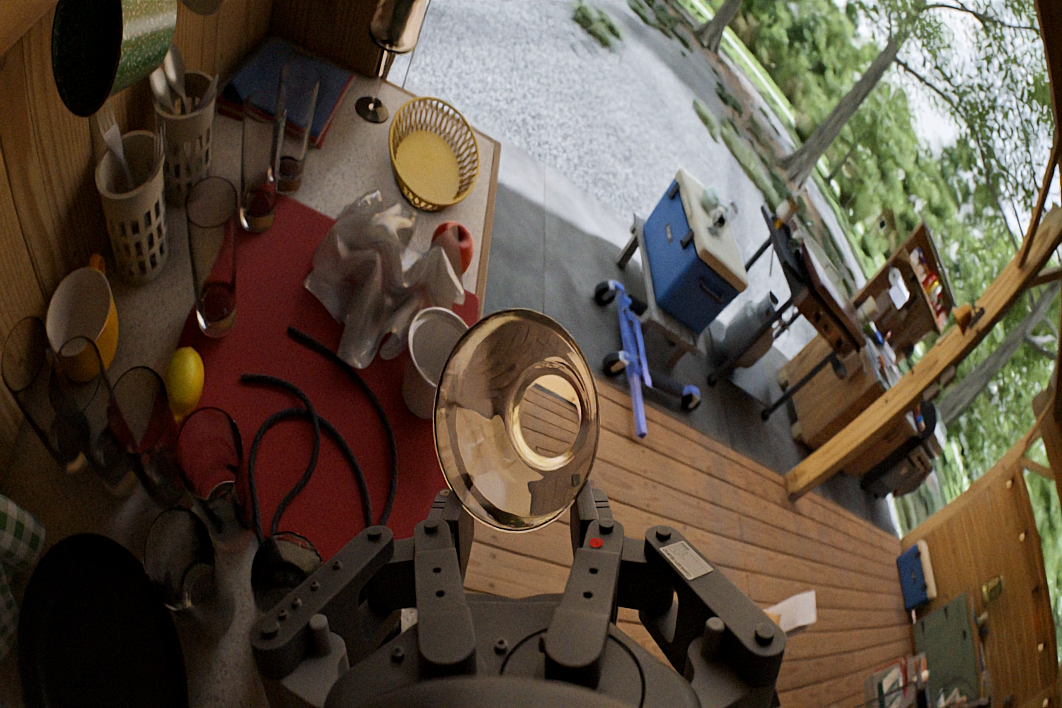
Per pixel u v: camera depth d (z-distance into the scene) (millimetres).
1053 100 644
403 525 503
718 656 92
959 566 3139
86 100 179
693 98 6826
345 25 765
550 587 1589
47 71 193
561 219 2699
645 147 4139
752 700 81
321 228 621
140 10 175
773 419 3137
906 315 2887
